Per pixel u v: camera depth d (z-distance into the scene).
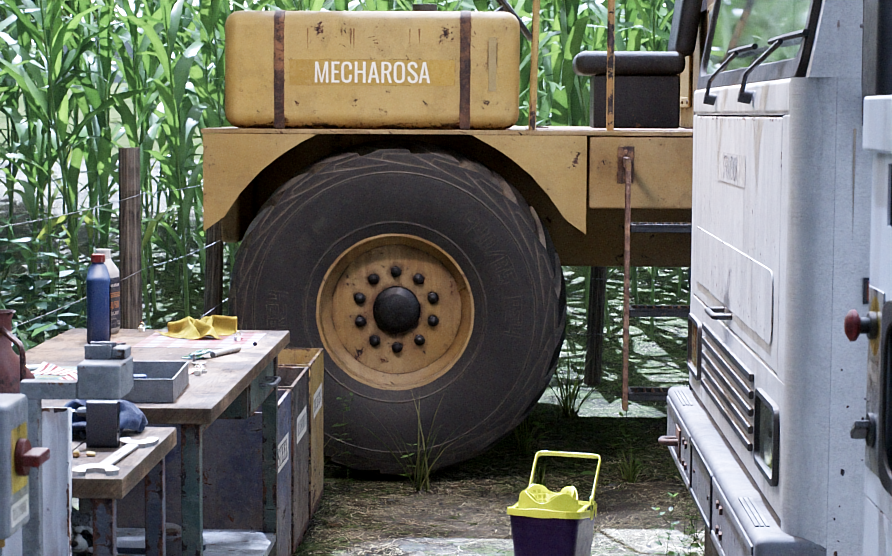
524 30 8.642
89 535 4.763
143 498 5.663
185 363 4.424
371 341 7.798
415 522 7.000
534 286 7.632
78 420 3.703
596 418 9.423
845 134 3.831
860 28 3.814
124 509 5.667
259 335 5.375
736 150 4.816
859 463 3.884
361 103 7.586
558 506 5.800
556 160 7.543
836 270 3.854
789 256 3.913
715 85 5.407
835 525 3.896
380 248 7.798
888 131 2.413
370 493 7.529
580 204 7.554
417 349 7.827
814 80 3.836
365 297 7.815
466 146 8.506
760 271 4.308
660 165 7.533
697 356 5.633
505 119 7.581
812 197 3.855
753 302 4.426
